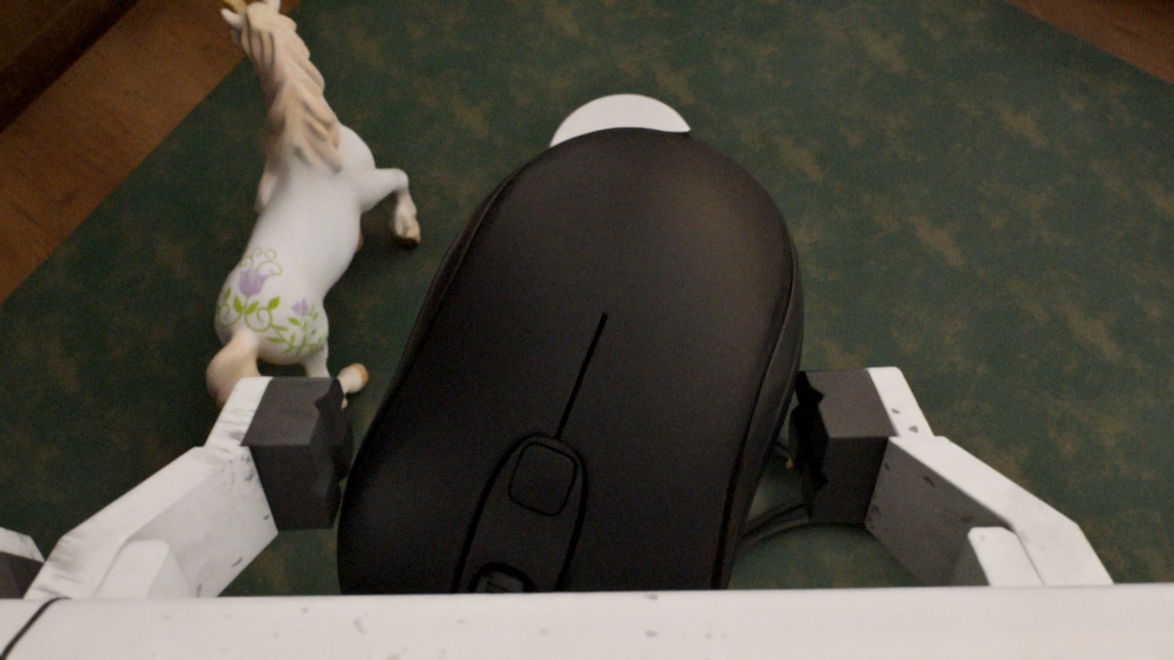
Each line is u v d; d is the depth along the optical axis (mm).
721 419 111
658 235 116
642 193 119
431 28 361
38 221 352
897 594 84
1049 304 295
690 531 112
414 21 364
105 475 311
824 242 311
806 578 274
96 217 348
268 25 245
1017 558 95
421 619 82
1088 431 279
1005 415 284
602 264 113
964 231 307
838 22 341
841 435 114
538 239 116
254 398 122
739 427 113
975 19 335
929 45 333
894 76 330
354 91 355
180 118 361
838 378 124
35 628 81
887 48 335
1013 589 85
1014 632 79
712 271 115
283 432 116
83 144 362
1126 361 286
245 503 116
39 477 313
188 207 345
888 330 298
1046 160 312
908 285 302
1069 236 302
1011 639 79
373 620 82
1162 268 295
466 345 113
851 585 272
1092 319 291
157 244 341
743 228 121
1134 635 79
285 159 253
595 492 109
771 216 128
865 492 121
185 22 378
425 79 353
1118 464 275
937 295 300
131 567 96
